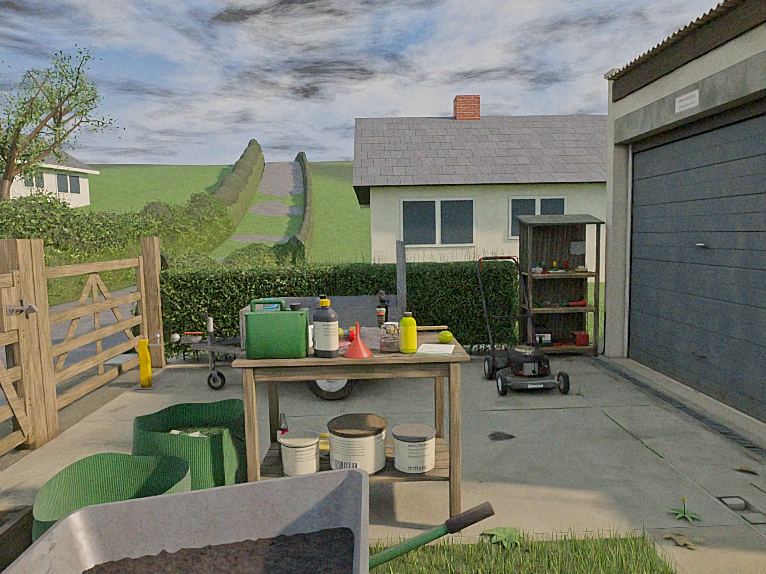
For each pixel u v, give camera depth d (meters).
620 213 5.180
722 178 3.793
